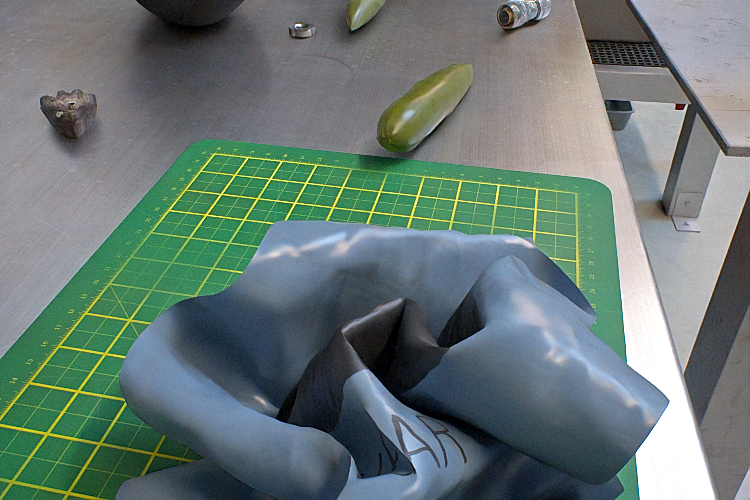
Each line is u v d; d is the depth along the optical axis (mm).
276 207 466
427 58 678
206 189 484
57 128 543
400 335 267
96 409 330
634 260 425
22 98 607
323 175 499
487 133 555
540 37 722
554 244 433
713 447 1110
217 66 663
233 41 714
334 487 243
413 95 520
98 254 425
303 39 718
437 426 244
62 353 359
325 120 574
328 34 729
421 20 763
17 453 310
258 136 552
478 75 645
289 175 499
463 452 241
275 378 312
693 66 780
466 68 593
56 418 326
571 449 230
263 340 297
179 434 263
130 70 655
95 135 553
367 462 249
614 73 1873
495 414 239
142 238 438
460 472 237
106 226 454
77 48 699
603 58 1945
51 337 368
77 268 419
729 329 998
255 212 461
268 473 249
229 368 316
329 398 262
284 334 296
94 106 563
